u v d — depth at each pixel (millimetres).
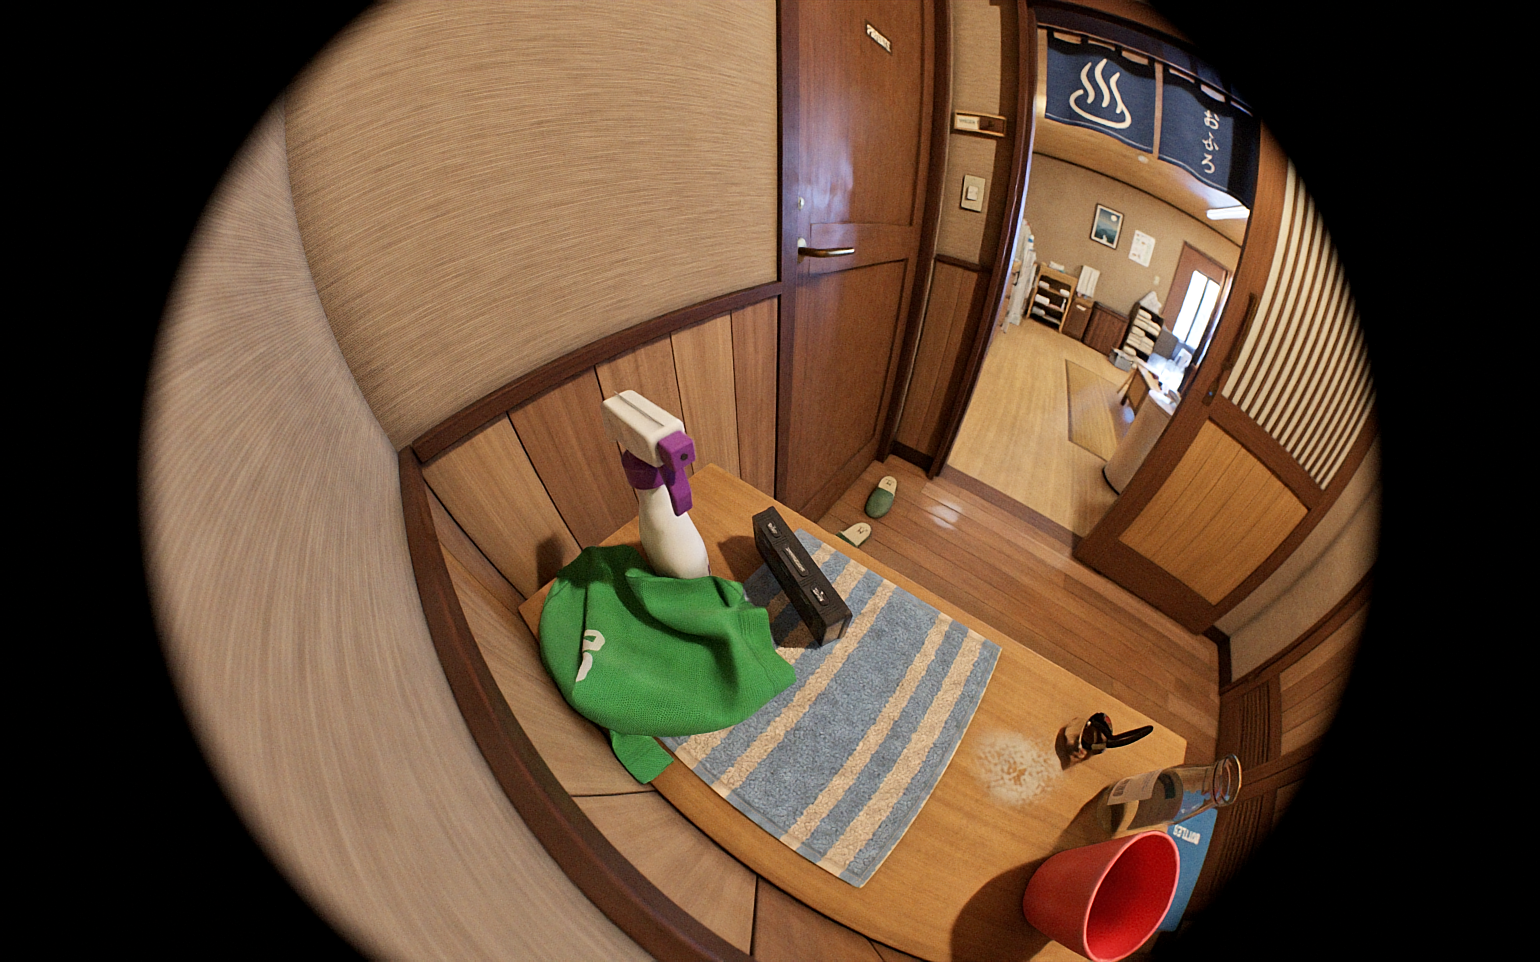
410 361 206
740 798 202
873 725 240
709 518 407
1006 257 858
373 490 138
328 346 123
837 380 964
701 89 247
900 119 568
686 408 507
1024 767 192
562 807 81
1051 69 368
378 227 126
